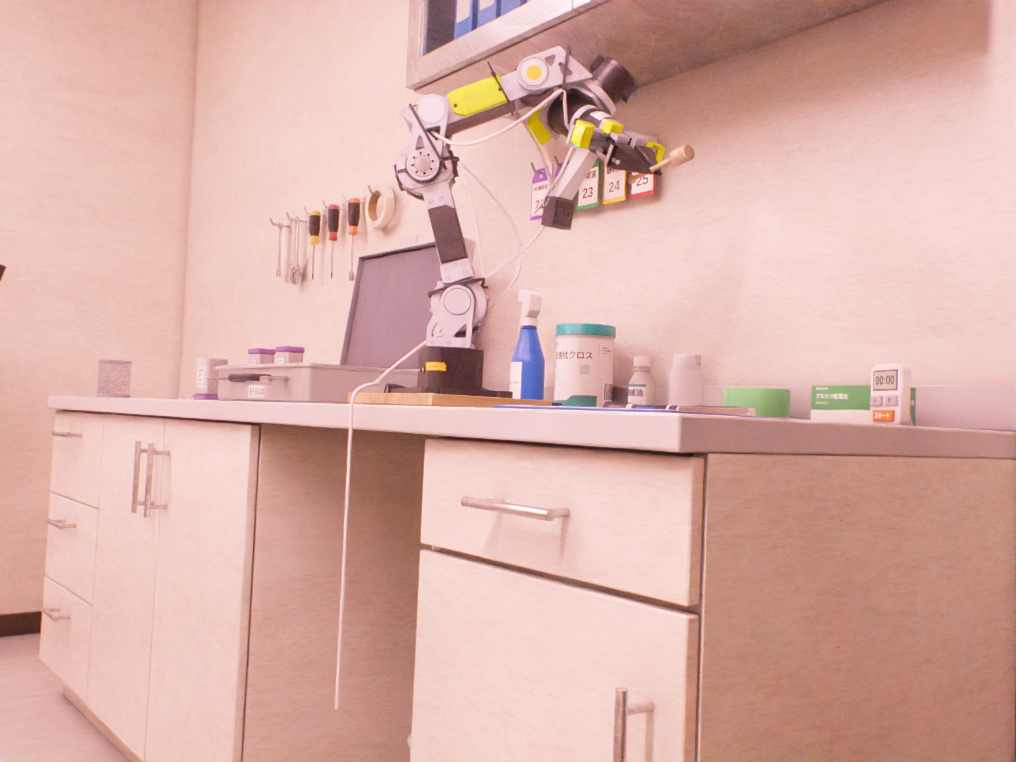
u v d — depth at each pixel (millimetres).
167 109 3783
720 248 1663
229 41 3574
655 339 1772
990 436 1196
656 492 900
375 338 2275
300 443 1715
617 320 1855
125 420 2231
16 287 3455
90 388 3603
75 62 3580
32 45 3493
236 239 3416
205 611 1773
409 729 1851
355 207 2645
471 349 1329
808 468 970
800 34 1558
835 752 995
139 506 2113
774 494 937
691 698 865
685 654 862
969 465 1165
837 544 1000
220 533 1738
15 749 2330
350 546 1775
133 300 3699
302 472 1717
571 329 1736
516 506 997
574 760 968
